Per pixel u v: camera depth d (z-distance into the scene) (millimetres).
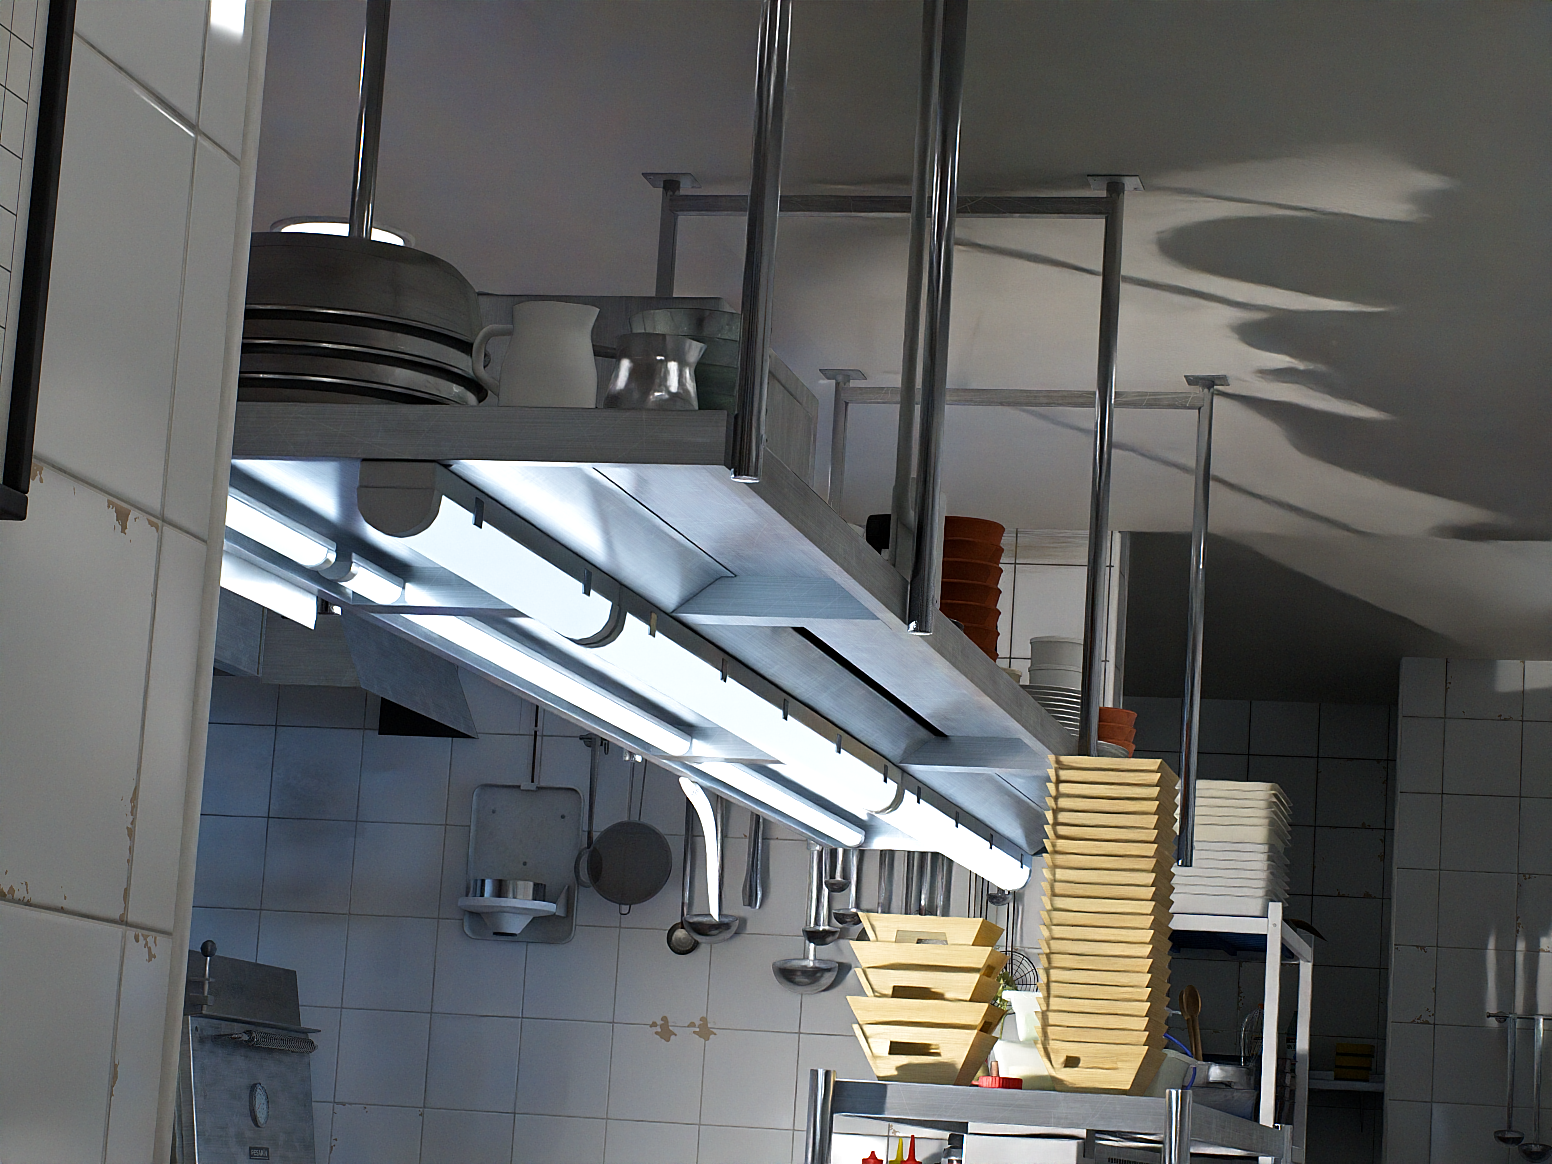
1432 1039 9986
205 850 8353
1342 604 9364
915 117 4855
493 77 4973
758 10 4452
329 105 5156
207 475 1966
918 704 4685
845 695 4503
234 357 1985
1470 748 10093
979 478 7554
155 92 1883
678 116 4920
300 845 8309
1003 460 7353
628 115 4930
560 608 3434
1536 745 10058
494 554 3206
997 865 5904
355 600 3848
